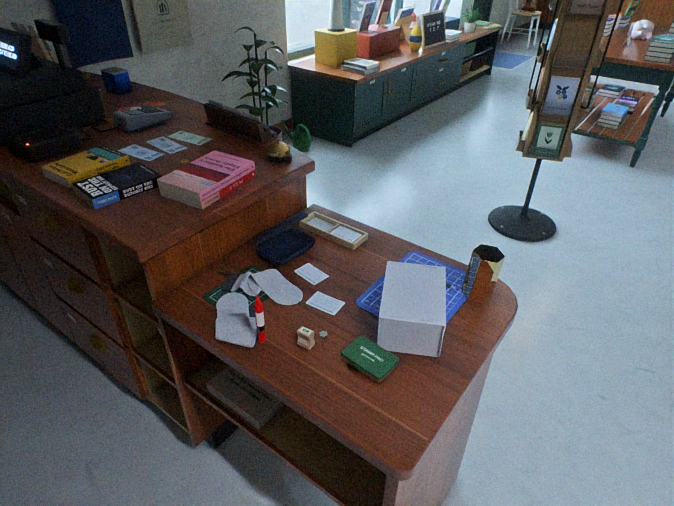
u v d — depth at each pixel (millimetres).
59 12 2425
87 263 1400
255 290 1205
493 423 1790
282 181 1424
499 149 3925
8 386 1900
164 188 1285
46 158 1494
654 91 5312
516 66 6129
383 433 894
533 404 1863
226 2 3236
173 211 1240
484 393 1902
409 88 4321
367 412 932
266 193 1385
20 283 2061
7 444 1694
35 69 1690
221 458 1660
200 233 1248
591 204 3184
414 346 1040
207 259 1304
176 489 1569
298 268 1307
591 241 2816
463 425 1294
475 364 1036
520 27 7967
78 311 1731
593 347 2117
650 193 3323
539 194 3290
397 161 3705
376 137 4104
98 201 1239
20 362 2002
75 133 1535
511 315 1166
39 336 2125
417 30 4241
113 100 1965
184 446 1695
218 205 1269
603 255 2700
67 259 1500
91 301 1550
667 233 2900
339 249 1387
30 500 1535
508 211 3028
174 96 2021
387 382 992
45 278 1769
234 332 1091
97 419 1781
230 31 3347
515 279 2508
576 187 3384
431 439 887
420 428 904
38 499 1538
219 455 1669
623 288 2460
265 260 1338
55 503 1528
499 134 4199
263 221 1439
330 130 3965
